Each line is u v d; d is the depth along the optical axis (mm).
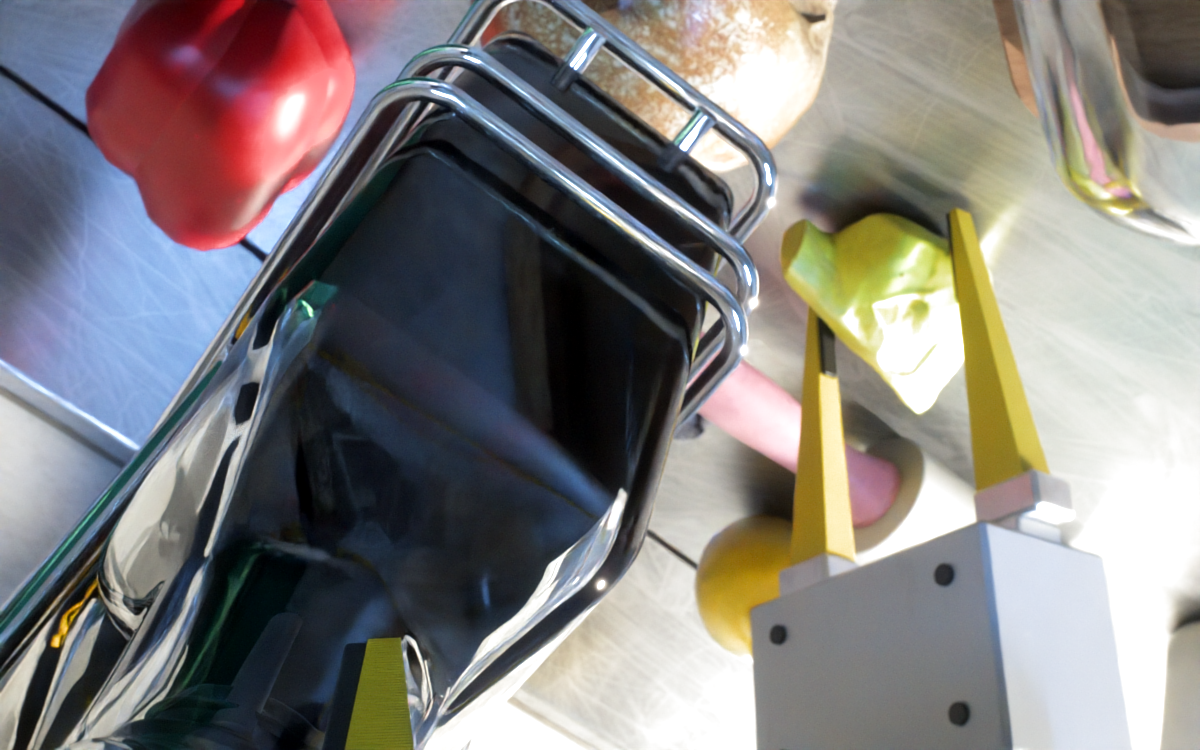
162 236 590
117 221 579
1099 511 602
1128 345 516
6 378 541
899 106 456
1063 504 420
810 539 489
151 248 586
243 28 446
